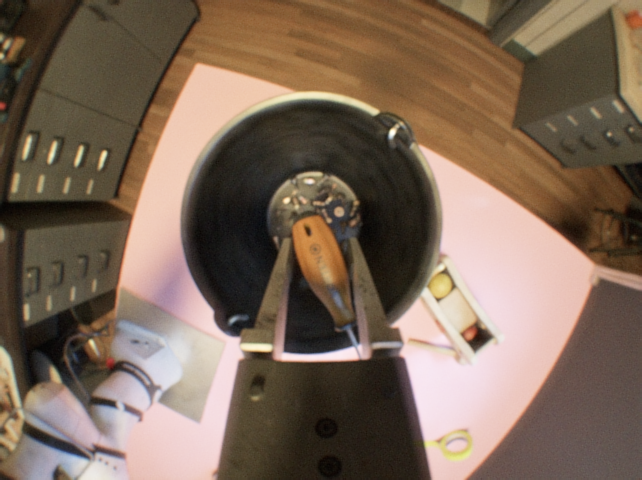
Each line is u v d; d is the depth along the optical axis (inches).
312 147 16.17
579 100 29.01
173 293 22.58
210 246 13.09
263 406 3.53
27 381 25.80
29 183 25.65
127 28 30.04
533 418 22.50
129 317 22.44
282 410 3.49
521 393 24.34
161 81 49.75
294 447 3.00
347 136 13.59
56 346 53.67
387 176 14.45
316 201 20.91
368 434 3.15
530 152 51.77
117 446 11.97
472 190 21.46
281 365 4.16
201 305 22.70
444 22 47.85
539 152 51.71
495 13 41.53
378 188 16.58
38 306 28.02
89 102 31.66
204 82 20.25
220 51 49.12
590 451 12.70
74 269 36.12
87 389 49.20
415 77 50.07
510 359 23.62
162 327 22.52
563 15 27.18
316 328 13.52
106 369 54.38
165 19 36.93
